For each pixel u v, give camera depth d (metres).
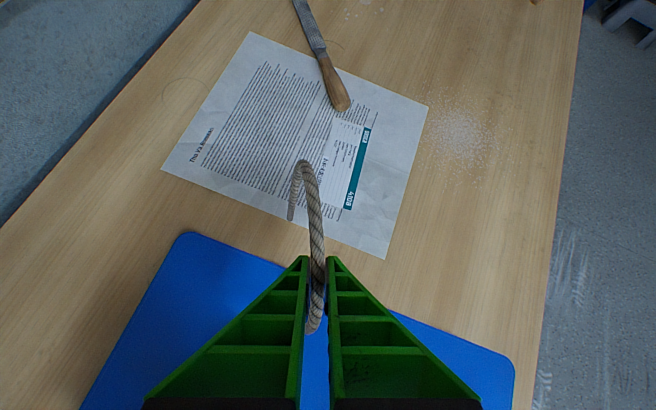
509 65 0.602
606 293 1.501
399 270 0.429
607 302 1.486
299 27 0.543
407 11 0.603
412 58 0.564
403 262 0.434
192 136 0.441
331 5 0.574
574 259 1.533
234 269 0.389
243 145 0.450
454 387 0.076
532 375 0.412
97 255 0.372
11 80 0.327
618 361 1.396
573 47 0.653
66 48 0.367
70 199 0.387
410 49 0.571
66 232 0.374
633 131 1.906
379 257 0.429
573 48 0.652
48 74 0.361
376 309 0.105
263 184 0.436
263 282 0.390
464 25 0.618
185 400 0.069
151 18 0.470
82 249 0.371
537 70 0.611
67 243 0.370
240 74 0.489
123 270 0.371
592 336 1.415
